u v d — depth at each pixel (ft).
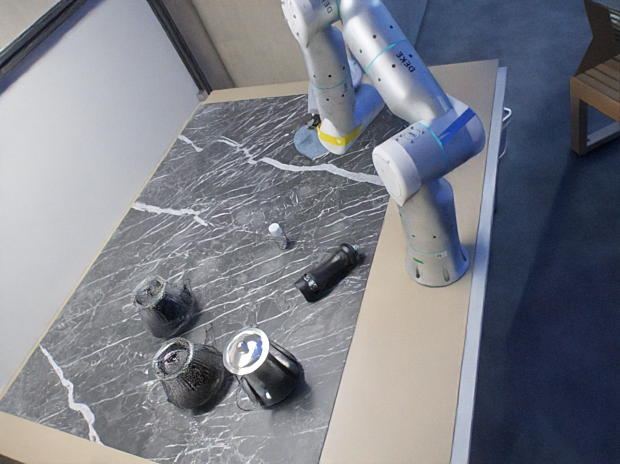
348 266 4.082
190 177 5.724
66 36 4.911
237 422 3.488
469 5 11.171
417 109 2.884
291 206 4.808
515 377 5.537
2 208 4.391
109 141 5.472
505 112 7.309
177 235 5.098
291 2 3.000
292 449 3.232
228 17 7.019
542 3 10.252
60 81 4.871
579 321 5.711
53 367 4.440
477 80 5.156
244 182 5.316
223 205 5.173
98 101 5.308
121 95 5.602
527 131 7.982
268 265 4.391
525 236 6.699
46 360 4.528
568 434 5.005
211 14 7.062
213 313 4.233
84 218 5.209
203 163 5.828
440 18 11.219
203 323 4.196
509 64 9.281
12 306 4.520
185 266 4.744
